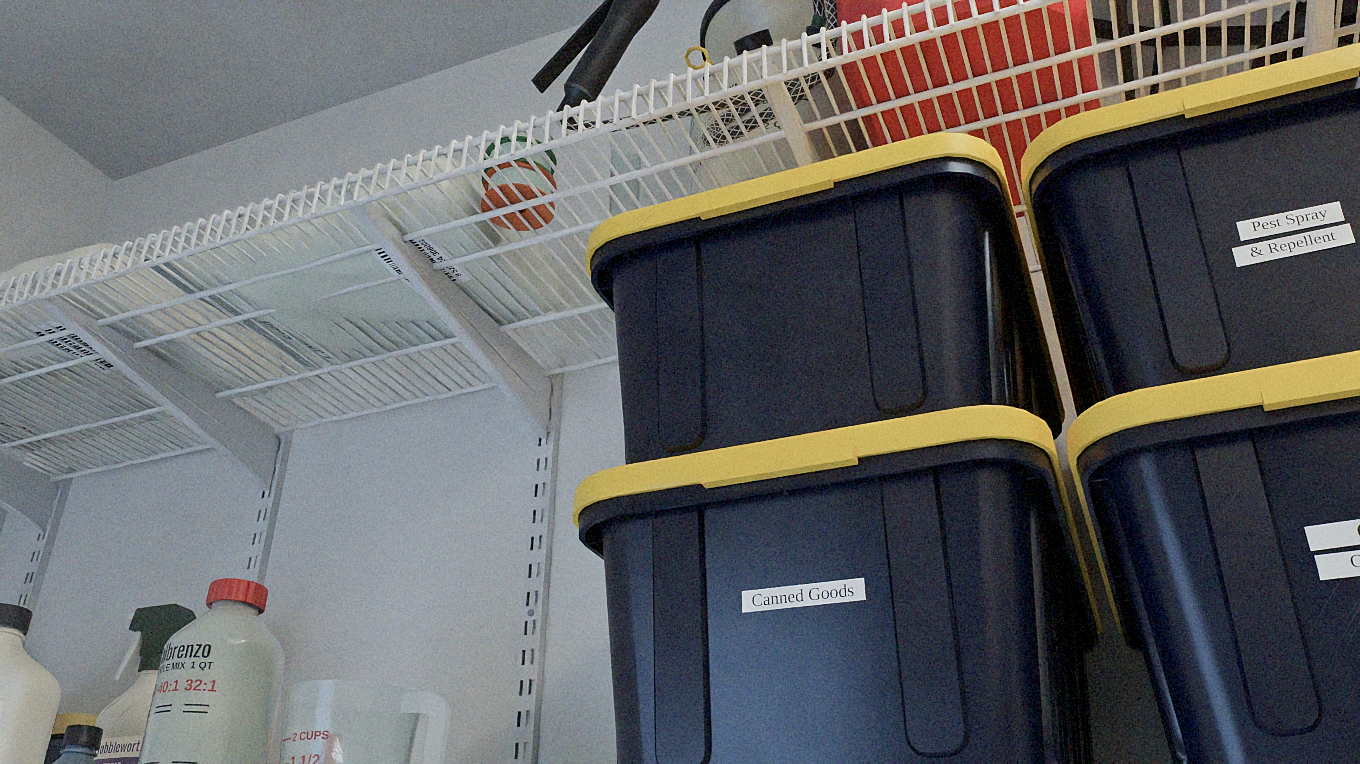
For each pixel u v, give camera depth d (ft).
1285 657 1.691
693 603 2.071
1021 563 1.927
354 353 4.229
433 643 4.046
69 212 6.043
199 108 5.850
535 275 3.888
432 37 5.414
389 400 4.695
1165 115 2.116
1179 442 1.886
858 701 1.901
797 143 3.045
